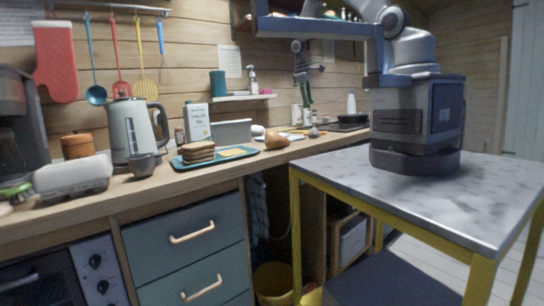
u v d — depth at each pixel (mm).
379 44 377
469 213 282
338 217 1088
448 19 2715
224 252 630
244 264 679
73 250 468
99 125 851
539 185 321
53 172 404
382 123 508
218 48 1117
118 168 610
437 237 275
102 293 493
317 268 1008
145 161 540
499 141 2420
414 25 2625
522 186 329
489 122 2508
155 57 948
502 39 2220
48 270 438
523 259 454
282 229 1237
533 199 284
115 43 788
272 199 1284
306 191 996
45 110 736
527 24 1755
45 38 657
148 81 892
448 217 282
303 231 1063
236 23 1161
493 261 210
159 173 592
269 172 1265
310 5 703
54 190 403
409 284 655
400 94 455
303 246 1081
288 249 1213
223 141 950
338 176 506
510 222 243
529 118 1866
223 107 1175
